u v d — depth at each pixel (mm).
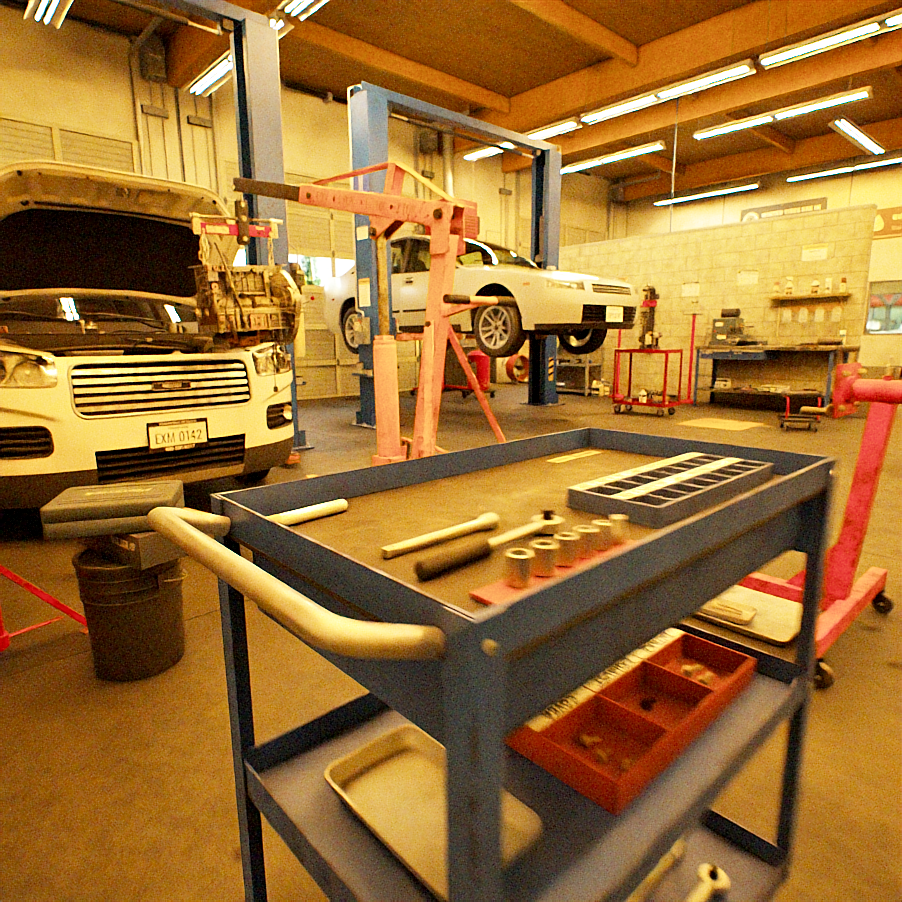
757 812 1322
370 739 849
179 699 1755
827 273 7955
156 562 1766
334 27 7754
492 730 410
